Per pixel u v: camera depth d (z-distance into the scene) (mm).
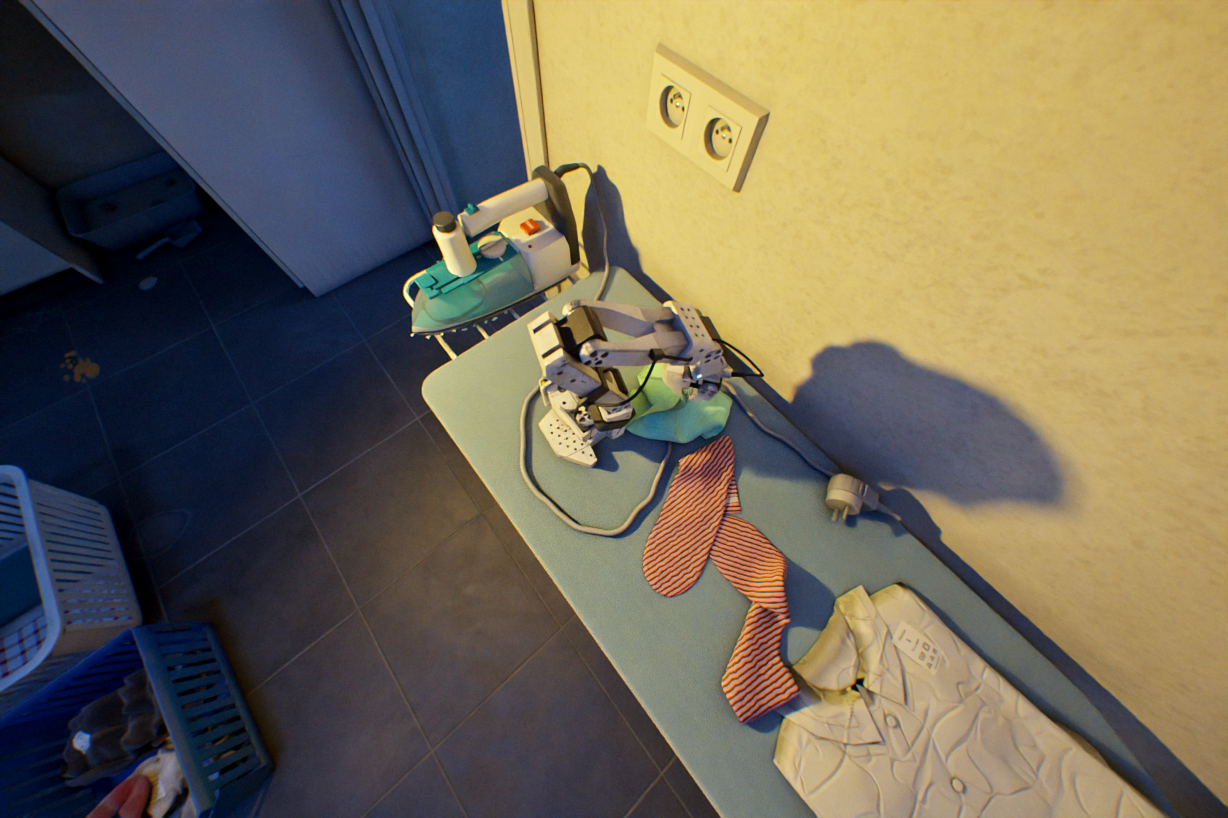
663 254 603
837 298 417
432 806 1008
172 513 1286
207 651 1127
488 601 1210
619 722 1095
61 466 1337
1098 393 295
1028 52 230
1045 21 219
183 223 1777
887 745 386
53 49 1522
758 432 531
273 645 1142
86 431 1391
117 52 928
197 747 948
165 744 908
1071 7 211
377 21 1114
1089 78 219
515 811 1010
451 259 534
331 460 1379
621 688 1129
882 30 272
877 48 280
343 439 1412
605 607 435
